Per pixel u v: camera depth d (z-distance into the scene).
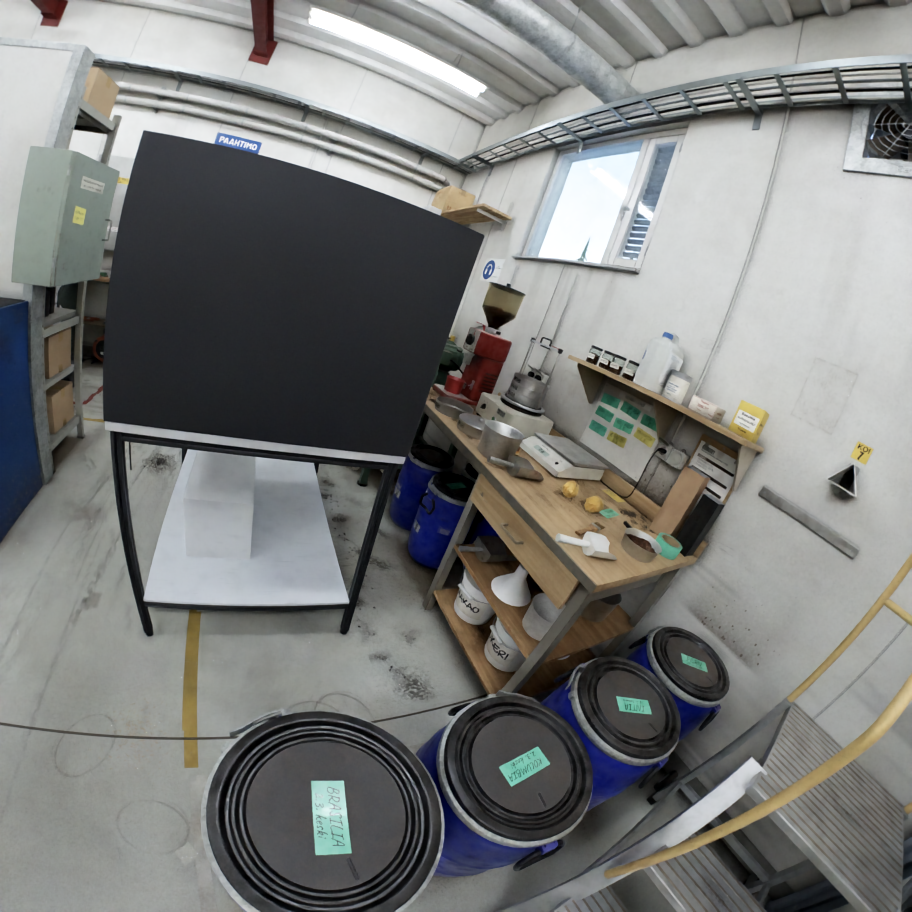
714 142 1.235
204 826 0.274
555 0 1.271
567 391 2.038
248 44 2.042
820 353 0.927
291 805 0.348
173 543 1.218
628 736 0.704
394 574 1.890
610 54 1.592
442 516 1.880
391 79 2.739
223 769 0.352
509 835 0.441
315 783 0.392
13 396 0.981
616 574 0.972
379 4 1.628
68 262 0.962
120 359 0.651
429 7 1.609
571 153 2.218
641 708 0.795
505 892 0.611
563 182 2.412
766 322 1.110
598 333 1.878
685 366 1.426
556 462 1.568
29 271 0.832
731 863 0.660
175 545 1.214
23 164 0.709
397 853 0.329
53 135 0.723
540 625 1.150
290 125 2.590
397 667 1.359
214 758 0.755
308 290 0.787
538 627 1.156
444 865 0.527
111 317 0.603
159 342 0.682
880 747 0.490
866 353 0.782
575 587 0.974
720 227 1.265
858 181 0.719
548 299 2.253
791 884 0.470
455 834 0.487
